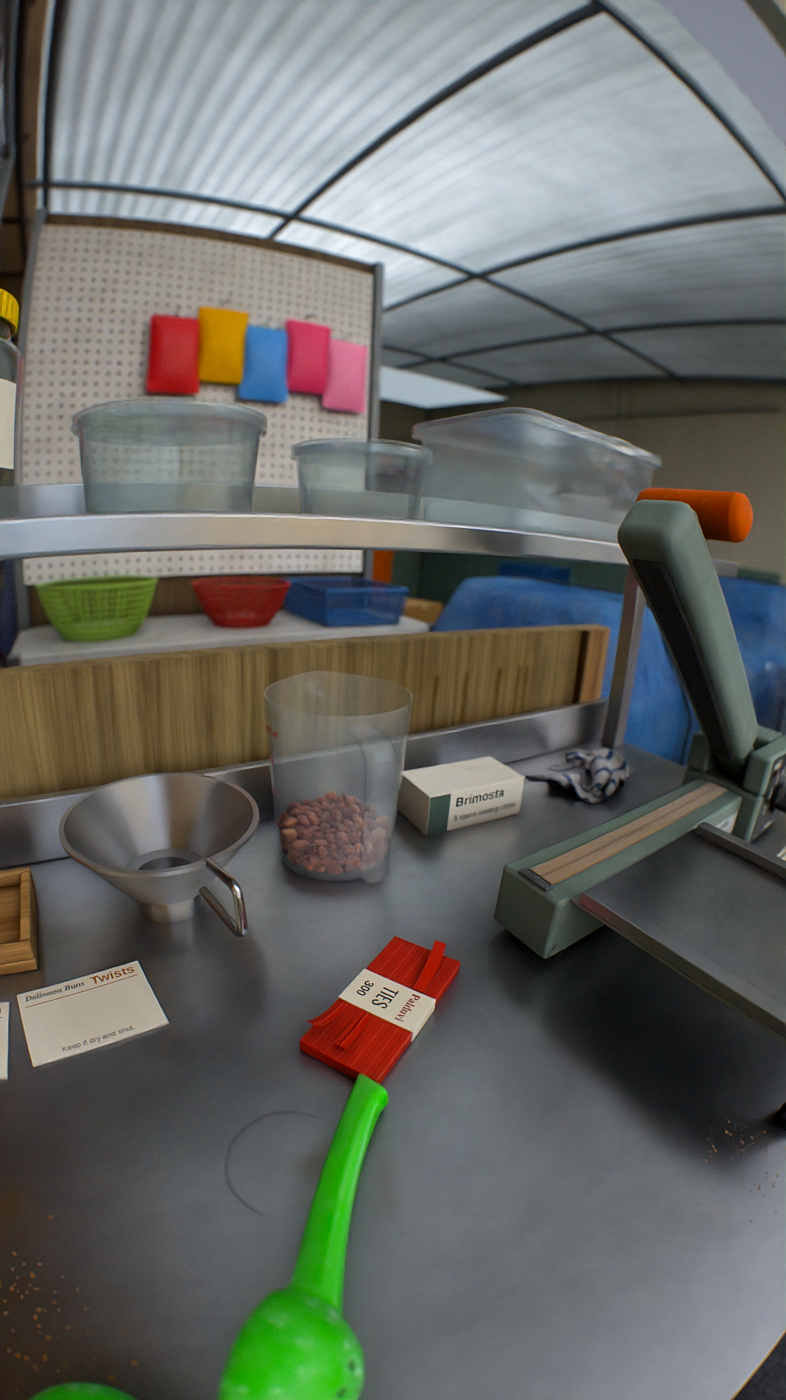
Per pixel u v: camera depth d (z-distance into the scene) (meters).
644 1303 0.120
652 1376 0.086
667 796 0.462
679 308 2.206
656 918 0.296
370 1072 0.250
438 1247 0.162
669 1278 0.128
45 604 1.125
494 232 1.879
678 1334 0.101
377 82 0.955
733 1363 0.078
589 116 0.951
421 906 0.405
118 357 1.210
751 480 3.081
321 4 0.637
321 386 1.469
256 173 1.514
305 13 0.671
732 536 0.299
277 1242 0.163
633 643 0.689
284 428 1.492
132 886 0.319
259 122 1.165
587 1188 0.182
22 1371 0.080
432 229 1.928
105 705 0.492
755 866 0.341
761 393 2.845
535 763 0.680
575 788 0.583
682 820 0.418
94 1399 0.065
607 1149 0.202
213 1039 0.274
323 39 0.772
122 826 0.401
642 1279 0.131
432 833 0.508
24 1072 0.228
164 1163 0.195
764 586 1.665
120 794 0.411
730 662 0.365
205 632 1.292
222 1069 0.254
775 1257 0.119
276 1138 0.216
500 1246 0.160
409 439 6.105
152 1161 0.194
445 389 4.954
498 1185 0.190
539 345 3.454
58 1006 0.277
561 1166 0.196
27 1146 0.186
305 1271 0.130
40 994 0.283
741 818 0.461
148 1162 0.194
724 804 0.443
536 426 4.744
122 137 1.175
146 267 1.156
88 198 1.564
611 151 1.106
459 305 2.893
